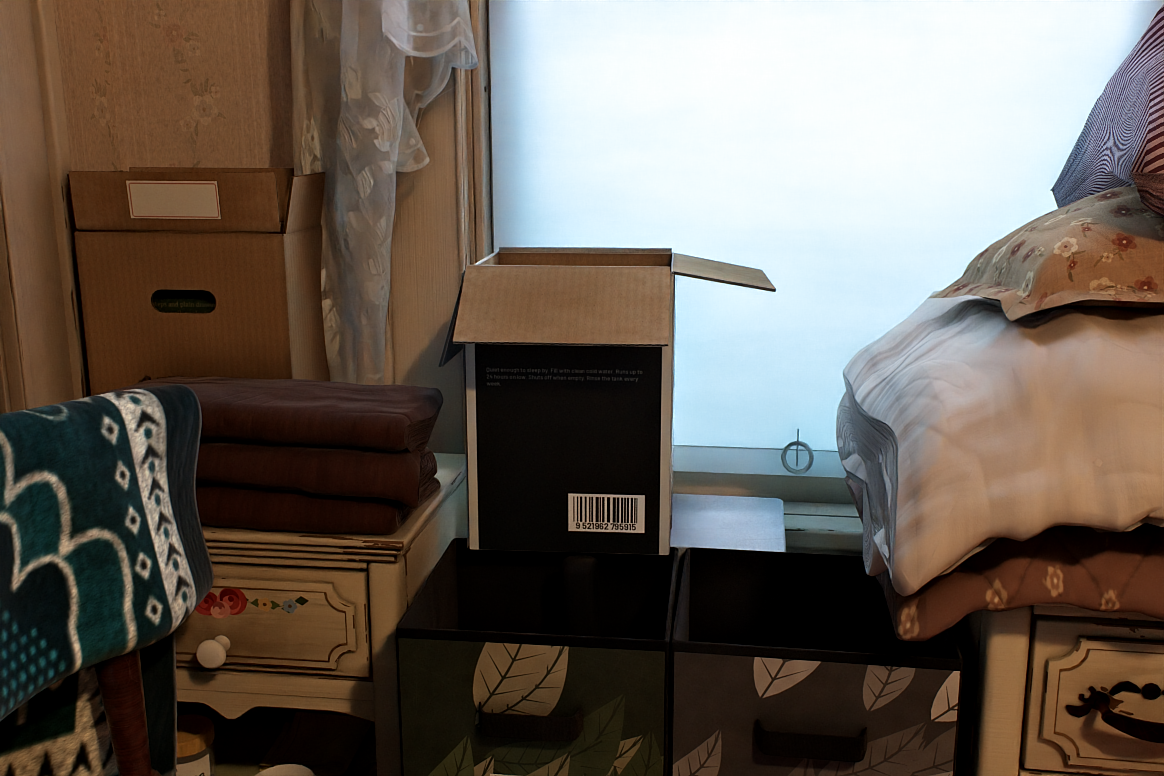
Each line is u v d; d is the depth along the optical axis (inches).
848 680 37.59
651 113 53.03
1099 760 37.16
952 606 34.78
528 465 45.11
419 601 41.92
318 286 52.76
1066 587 34.34
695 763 39.12
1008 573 34.68
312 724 57.52
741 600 46.57
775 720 38.31
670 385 43.95
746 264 53.97
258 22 54.11
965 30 50.43
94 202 48.87
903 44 50.90
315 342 52.49
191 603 38.80
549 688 39.11
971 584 34.92
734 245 53.85
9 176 46.96
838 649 46.44
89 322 50.19
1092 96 50.34
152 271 49.36
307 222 51.01
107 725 38.91
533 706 39.35
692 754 39.06
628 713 38.97
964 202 52.03
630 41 52.45
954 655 37.75
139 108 55.83
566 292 42.52
